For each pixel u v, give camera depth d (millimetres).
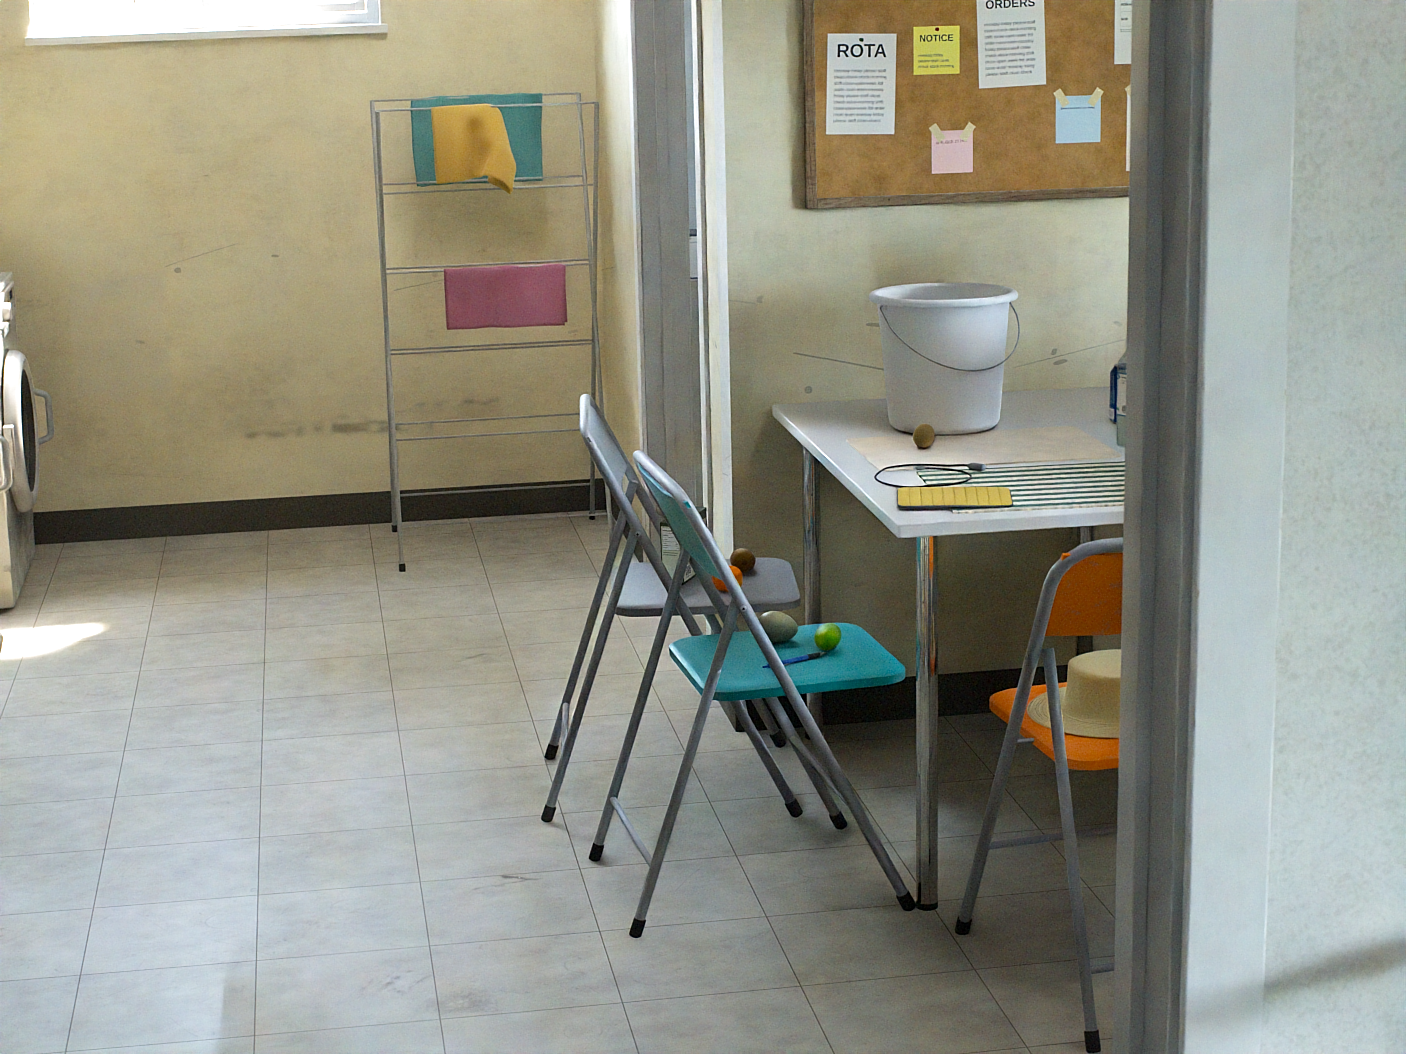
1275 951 1754
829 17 5031
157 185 7041
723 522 5390
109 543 7217
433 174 7004
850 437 4859
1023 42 5110
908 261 5198
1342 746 1724
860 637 4539
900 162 5128
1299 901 1748
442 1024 3964
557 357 7356
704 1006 4009
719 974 4131
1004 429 4900
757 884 4519
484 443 7380
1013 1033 3881
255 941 4311
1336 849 1743
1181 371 1644
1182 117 1611
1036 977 4086
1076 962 4141
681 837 4763
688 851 4690
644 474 4375
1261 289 1620
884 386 5254
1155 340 1680
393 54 7065
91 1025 3985
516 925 4357
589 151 7226
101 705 5675
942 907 4390
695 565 4588
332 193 7130
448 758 5254
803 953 4208
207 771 5206
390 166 7139
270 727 5489
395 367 7281
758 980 4104
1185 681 1692
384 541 7160
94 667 5976
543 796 5009
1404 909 1764
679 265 6448
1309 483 1672
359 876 4602
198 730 5479
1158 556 1713
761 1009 3993
